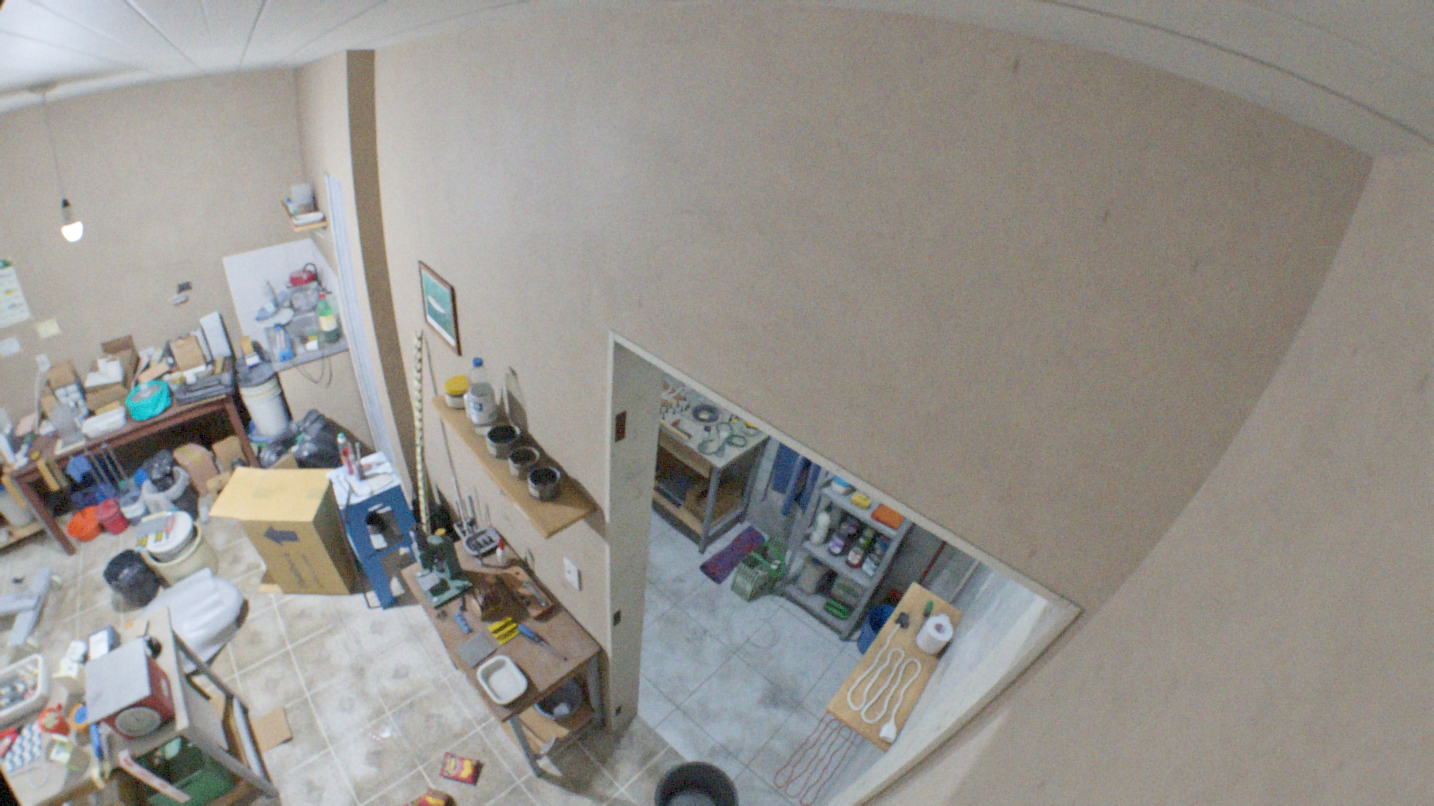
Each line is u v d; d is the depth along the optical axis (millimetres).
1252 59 218
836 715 1427
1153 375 430
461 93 1134
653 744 2058
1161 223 383
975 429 584
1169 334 408
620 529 1329
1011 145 454
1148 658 345
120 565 1692
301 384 2627
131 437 1962
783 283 700
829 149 588
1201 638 282
